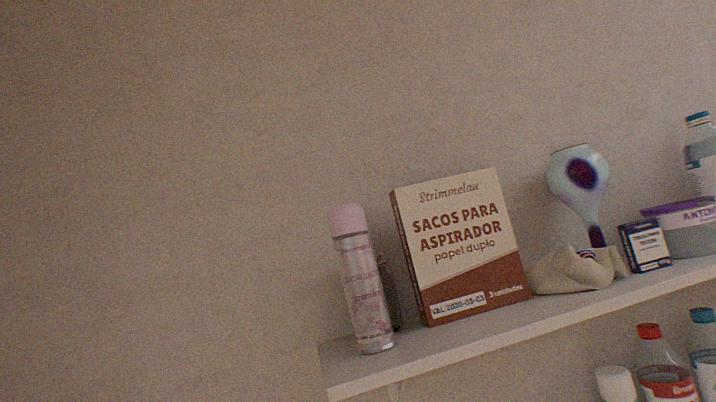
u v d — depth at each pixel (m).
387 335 0.553
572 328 0.786
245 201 0.707
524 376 0.753
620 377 0.636
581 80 0.882
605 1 0.929
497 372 0.744
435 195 0.646
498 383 0.741
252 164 0.720
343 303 0.711
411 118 0.792
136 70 0.708
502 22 0.867
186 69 0.724
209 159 0.707
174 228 0.679
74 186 0.660
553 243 0.807
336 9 0.798
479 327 0.549
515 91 0.846
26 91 0.669
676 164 0.894
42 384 0.609
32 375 0.608
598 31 0.912
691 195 0.889
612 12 0.928
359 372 0.479
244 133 0.726
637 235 0.638
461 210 0.649
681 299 0.842
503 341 0.495
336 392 0.450
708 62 0.958
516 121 0.835
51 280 0.633
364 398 0.693
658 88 0.918
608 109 0.883
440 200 0.646
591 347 0.787
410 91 0.801
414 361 0.472
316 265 0.713
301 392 0.676
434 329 0.600
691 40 0.959
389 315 0.572
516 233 0.795
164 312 0.656
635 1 0.946
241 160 0.717
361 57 0.792
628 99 0.898
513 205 0.804
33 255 0.633
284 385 0.672
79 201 0.658
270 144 0.732
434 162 0.786
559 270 0.637
